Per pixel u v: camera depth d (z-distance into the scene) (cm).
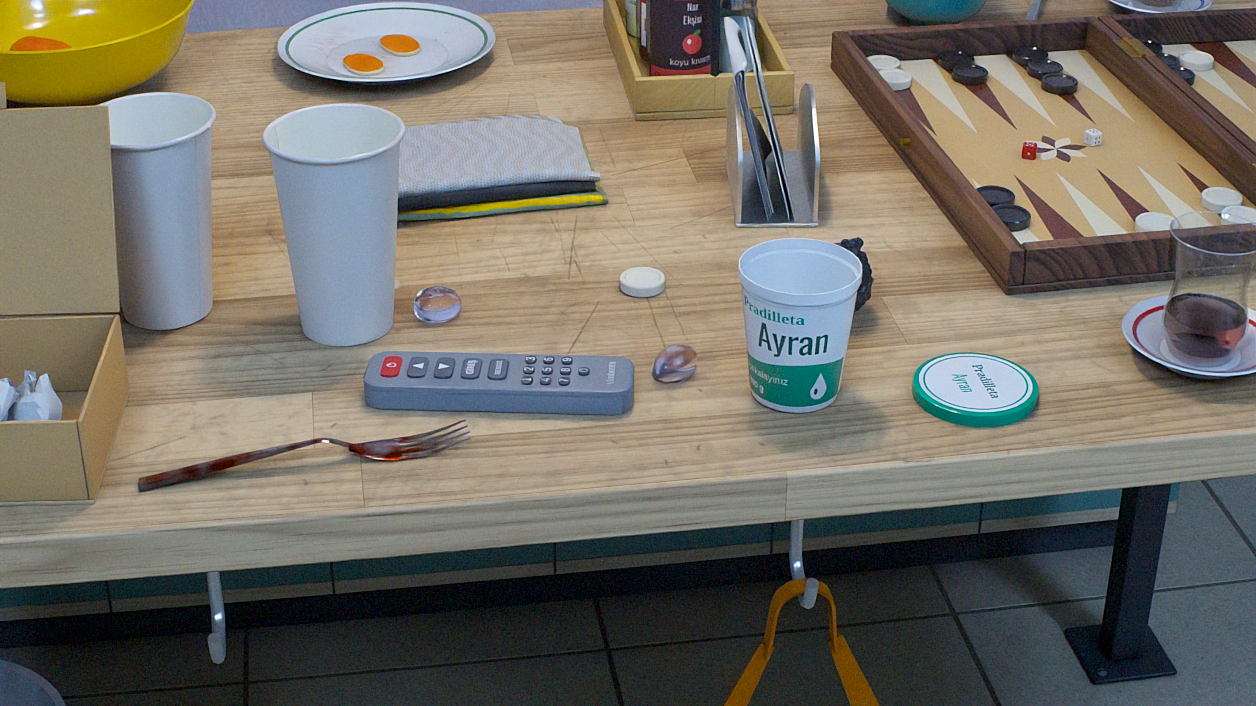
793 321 115.2
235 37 176.0
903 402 120.2
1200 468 117.8
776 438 116.7
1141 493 205.8
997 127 155.7
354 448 114.4
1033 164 149.5
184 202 124.1
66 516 109.4
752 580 230.7
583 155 151.3
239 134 156.6
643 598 228.5
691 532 222.4
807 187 144.9
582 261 136.8
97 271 118.1
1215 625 223.0
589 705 211.7
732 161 145.3
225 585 216.1
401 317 129.8
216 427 117.8
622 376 119.6
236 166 151.2
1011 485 116.1
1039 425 117.8
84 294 118.4
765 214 142.7
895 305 131.2
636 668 217.2
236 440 116.5
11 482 109.5
